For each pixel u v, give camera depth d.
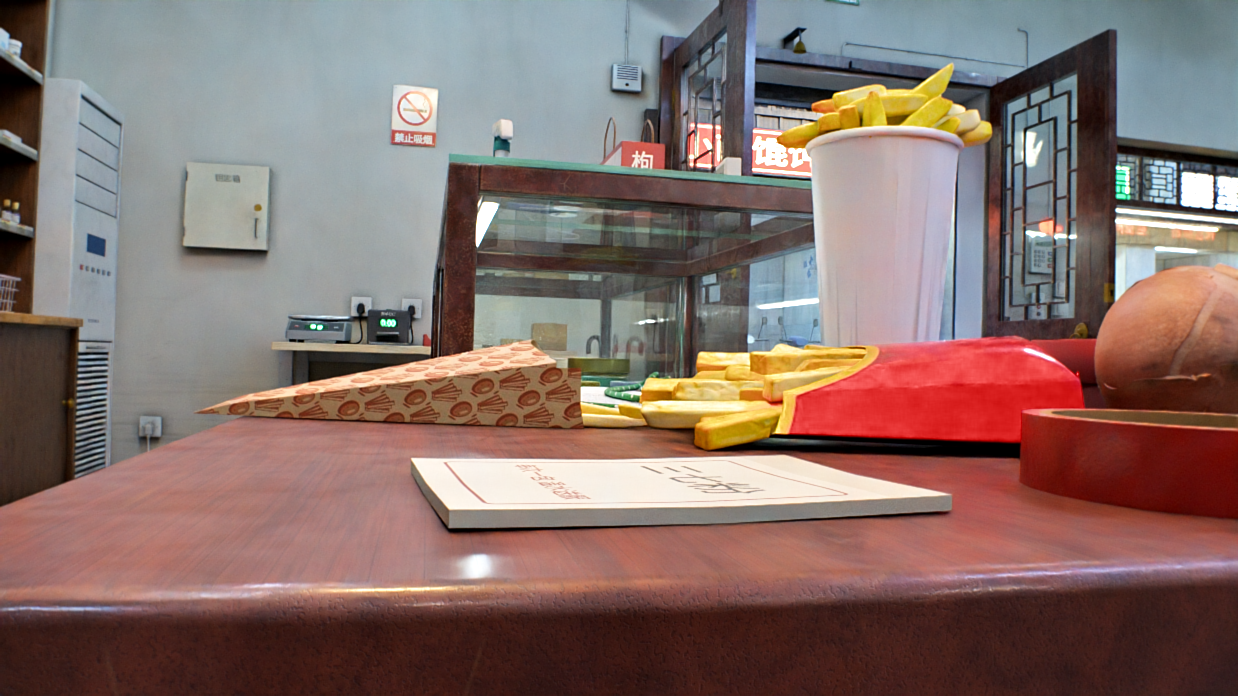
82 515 0.159
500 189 0.844
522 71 4.081
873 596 0.135
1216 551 0.156
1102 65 3.735
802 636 0.132
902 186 0.469
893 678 0.135
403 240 3.960
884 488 0.201
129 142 3.711
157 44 3.736
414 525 0.162
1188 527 0.180
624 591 0.128
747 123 3.329
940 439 0.311
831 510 0.182
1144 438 0.202
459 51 4.019
